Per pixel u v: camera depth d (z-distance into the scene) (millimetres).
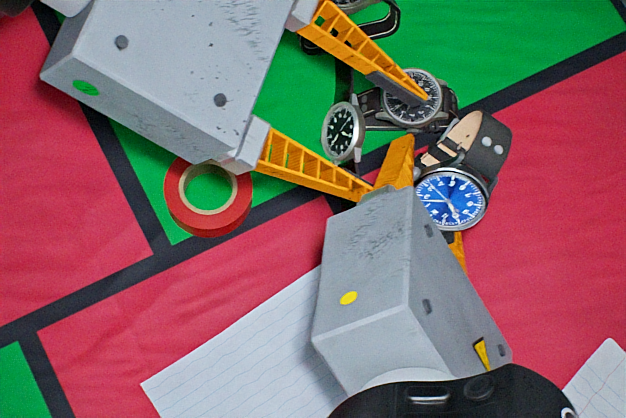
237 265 891
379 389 484
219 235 896
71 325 874
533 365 874
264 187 911
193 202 905
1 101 926
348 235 555
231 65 574
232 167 594
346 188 616
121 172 911
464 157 629
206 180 911
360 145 888
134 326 875
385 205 559
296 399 859
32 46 941
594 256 901
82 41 538
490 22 959
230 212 883
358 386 519
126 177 910
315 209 906
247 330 872
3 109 924
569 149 927
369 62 634
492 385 466
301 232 900
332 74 941
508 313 886
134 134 921
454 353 526
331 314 514
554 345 879
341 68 916
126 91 552
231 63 575
